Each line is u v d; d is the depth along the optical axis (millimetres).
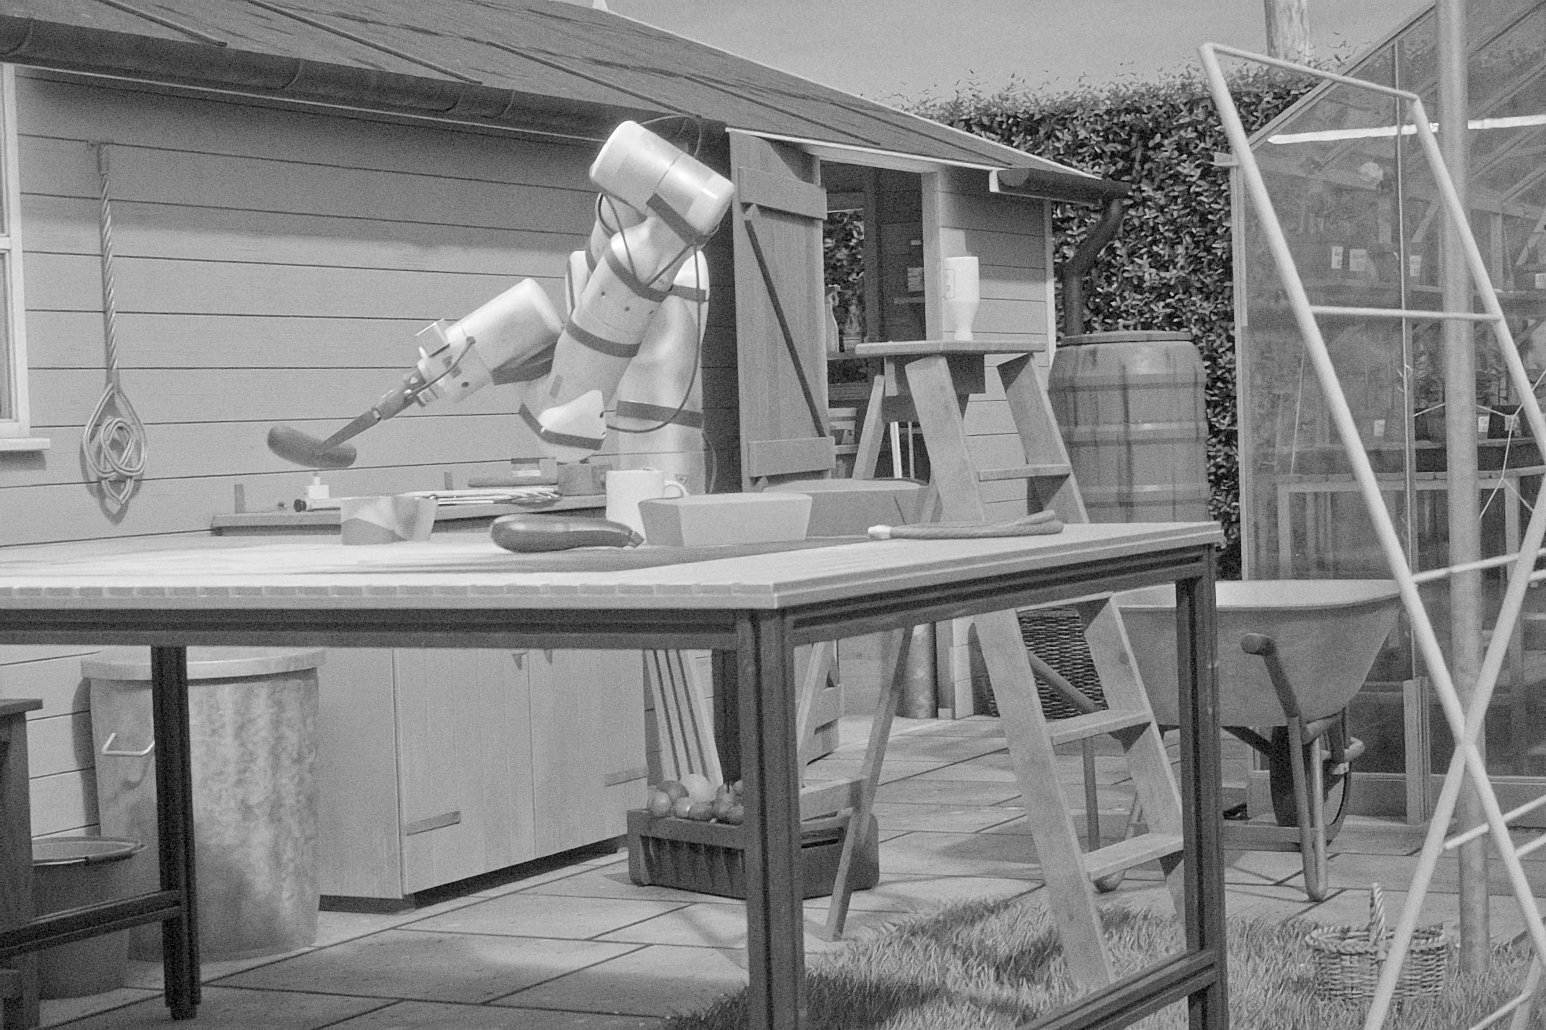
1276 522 10448
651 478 4184
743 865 6052
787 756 3076
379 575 3470
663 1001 5061
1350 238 7289
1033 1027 3668
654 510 3991
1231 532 10544
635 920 5896
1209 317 10567
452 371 4247
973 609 3467
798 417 8367
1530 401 3081
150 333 6027
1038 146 10802
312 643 3329
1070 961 4917
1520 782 6746
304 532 6085
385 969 5456
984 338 9783
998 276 9896
